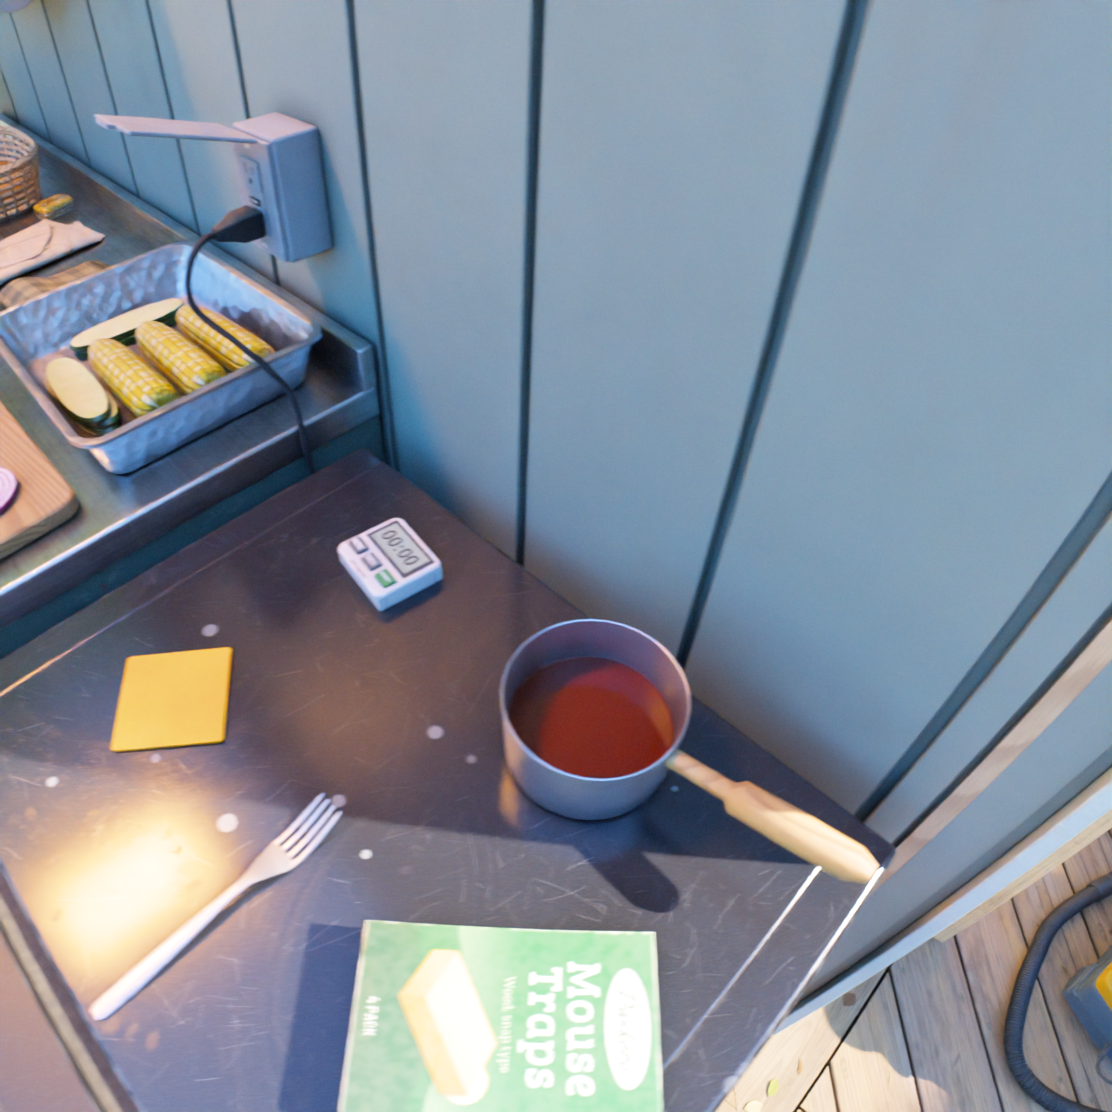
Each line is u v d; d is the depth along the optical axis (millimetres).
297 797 511
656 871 488
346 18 539
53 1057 386
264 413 752
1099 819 879
